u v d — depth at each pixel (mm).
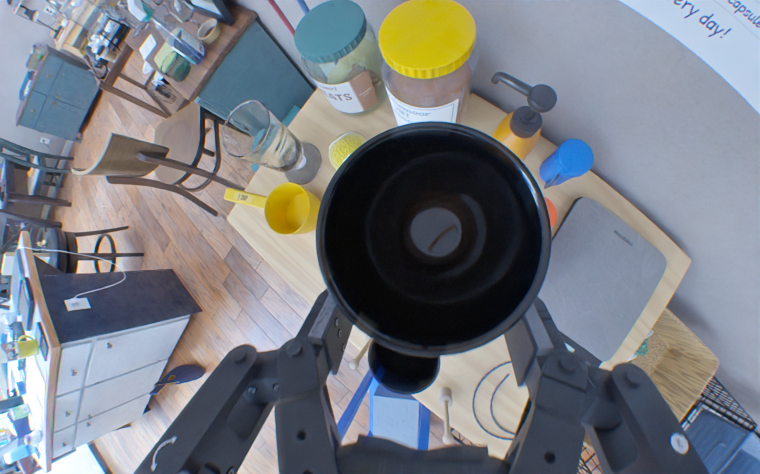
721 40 94
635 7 130
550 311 301
